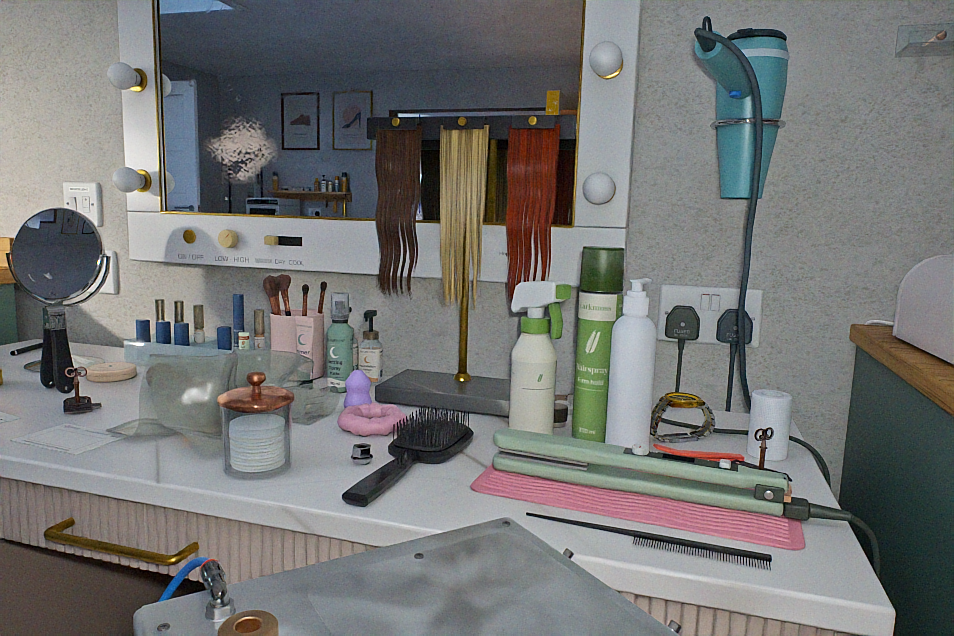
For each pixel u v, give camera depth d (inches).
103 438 31.69
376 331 43.01
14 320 54.89
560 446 27.53
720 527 24.11
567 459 27.64
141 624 13.31
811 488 28.35
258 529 26.39
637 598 22.27
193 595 14.32
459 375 40.57
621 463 26.70
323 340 44.35
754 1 37.31
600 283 31.66
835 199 37.47
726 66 30.49
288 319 42.50
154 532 27.95
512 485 27.44
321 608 13.95
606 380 32.37
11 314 54.61
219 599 13.51
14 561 36.15
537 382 32.40
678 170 39.65
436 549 16.53
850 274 37.75
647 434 30.90
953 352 26.30
